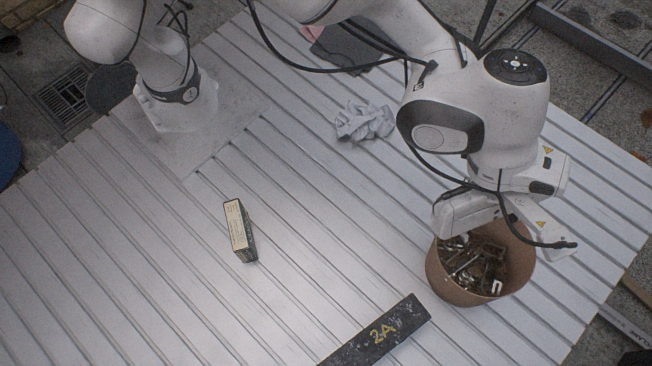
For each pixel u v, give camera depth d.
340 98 1.101
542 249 0.564
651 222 0.949
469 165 0.620
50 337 0.888
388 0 0.558
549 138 1.039
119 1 0.723
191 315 0.897
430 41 0.605
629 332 1.522
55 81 2.064
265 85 1.124
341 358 0.782
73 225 0.984
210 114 1.059
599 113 2.005
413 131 0.566
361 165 1.024
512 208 0.613
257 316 0.893
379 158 1.030
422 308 0.812
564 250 0.553
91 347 0.878
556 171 0.583
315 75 1.132
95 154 1.056
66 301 0.916
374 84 1.117
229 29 1.203
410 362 0.850
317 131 1.065
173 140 1.050
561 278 0.918
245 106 1.083
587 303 0.885
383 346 0.788
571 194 0.980
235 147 1.067
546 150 0.602
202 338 0.879
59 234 0.989
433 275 0.842
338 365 0.777
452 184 0.998
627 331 1.523
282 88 1.119
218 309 0.901
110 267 0.943
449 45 0.599
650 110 1.995
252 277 0.925
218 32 1.204
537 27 2.216
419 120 0.547
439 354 0.854
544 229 0.563
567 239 0.556
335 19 0.509
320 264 0.932
